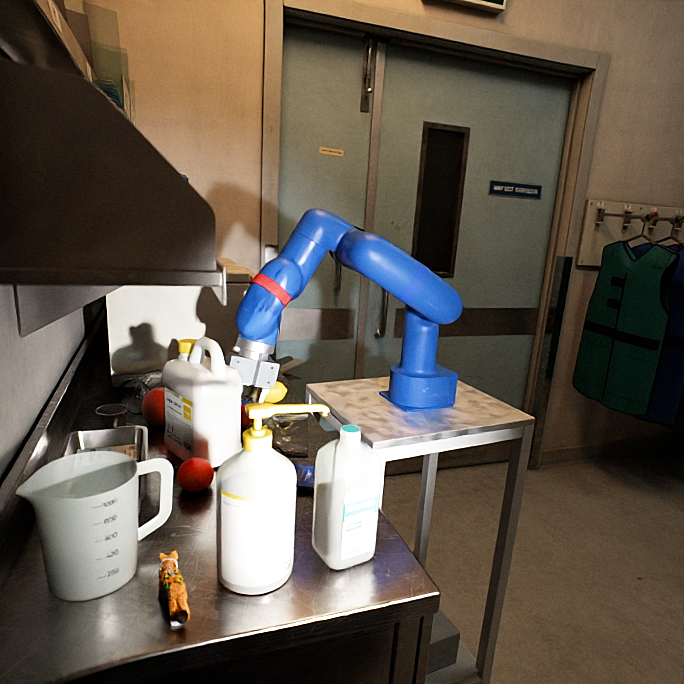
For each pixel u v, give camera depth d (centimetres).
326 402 113.5
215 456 86.9
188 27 178.1
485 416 110.8
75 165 37.5
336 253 102.4
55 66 81.1
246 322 94.8
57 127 36.5
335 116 213.2
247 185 198.9
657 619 182.4
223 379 85.0
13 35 70.8
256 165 198.1
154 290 117.8
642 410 236.2
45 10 61.7
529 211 257.5
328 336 238.4
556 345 271.6
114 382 120.2
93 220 38.9
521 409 290.6
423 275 95.8
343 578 63.2
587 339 263.7
